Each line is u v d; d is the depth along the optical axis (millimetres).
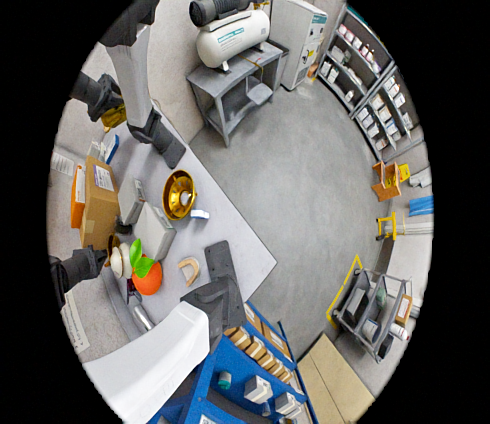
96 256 155
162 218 279
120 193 258
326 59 1044
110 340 152
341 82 1119
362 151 1160
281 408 251
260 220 1184
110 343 145
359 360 482
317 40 619
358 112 1000
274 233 1167
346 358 657
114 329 192
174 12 227
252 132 1261
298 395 305
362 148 1163
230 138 1269
